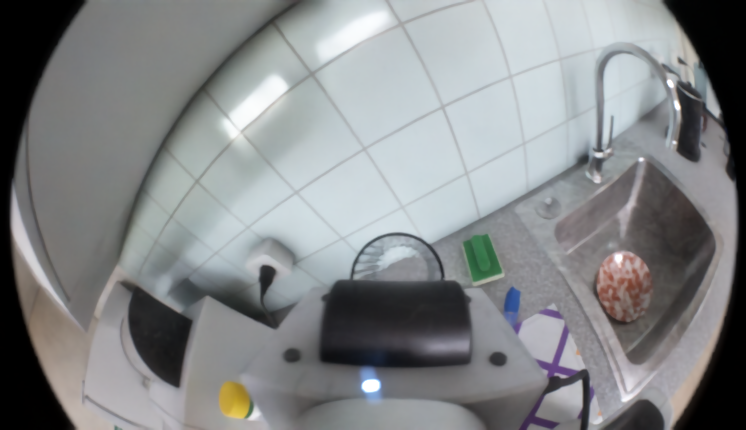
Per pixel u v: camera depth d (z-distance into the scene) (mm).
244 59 227
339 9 205
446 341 60
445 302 68
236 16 129
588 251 418
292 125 311
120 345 339
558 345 245
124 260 431
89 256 155
